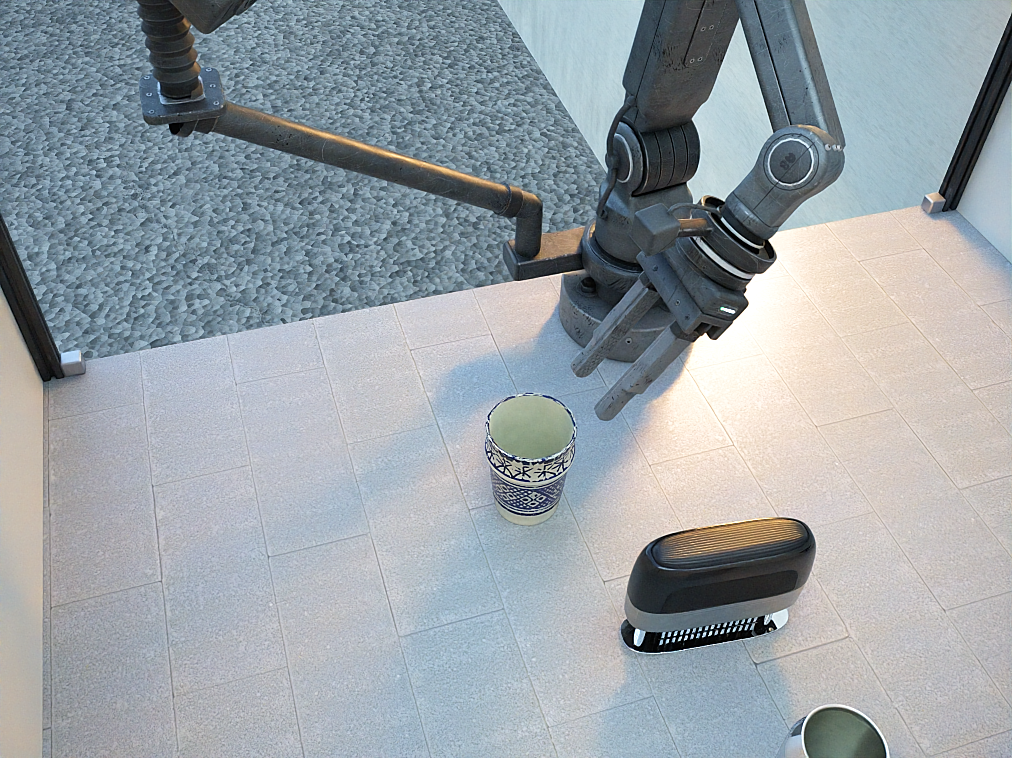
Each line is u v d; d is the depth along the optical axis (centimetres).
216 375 99.3
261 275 243.5
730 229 69.9
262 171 273.5
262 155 278.8
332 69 312.3
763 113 190.4
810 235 117.6
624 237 94.7
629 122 89.2
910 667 79.3
